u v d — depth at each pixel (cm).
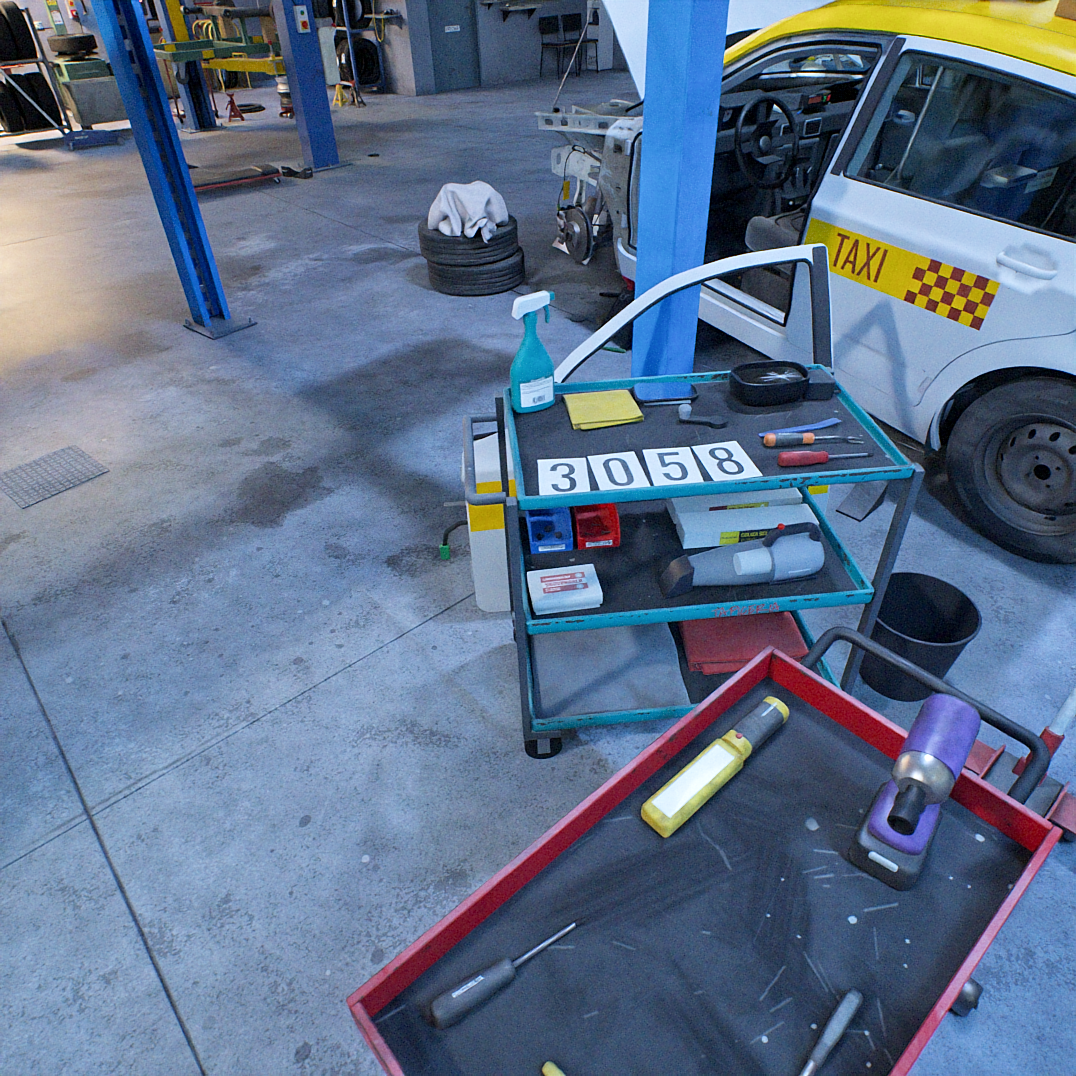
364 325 440.1
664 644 212.1
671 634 215.2
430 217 455.2
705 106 201.0
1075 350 217.2
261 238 582.1
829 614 241.4
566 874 99.0
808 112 366.9
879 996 86.5
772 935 92.2
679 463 158.8
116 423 356.0
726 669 202.3
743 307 327.6
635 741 205.4
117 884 178.2
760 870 98.6
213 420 355.4
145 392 380.7
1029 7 237.3
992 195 303.6
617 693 198.8
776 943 91.4
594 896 96.6
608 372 382.1
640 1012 86.0
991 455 259.2
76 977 162.1
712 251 395.0
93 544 282.5
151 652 237.5
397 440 335.6
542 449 165.2
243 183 725.1
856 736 114.6
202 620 248.3
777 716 113.9
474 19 1132.0
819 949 90.7
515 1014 86.2
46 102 894.8
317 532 284.1
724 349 399.1
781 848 100.9
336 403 365.0
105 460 329.9
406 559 269.8
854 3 266.5
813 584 179.0
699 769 107.3
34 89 888.0
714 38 192.6
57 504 304.2
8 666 234.7
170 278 515.6
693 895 96.3
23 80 882.9
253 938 167.4
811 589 177.6
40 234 609.7
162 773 202.1
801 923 93.2
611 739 206.1
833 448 161.8
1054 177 322.5
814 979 88.1
